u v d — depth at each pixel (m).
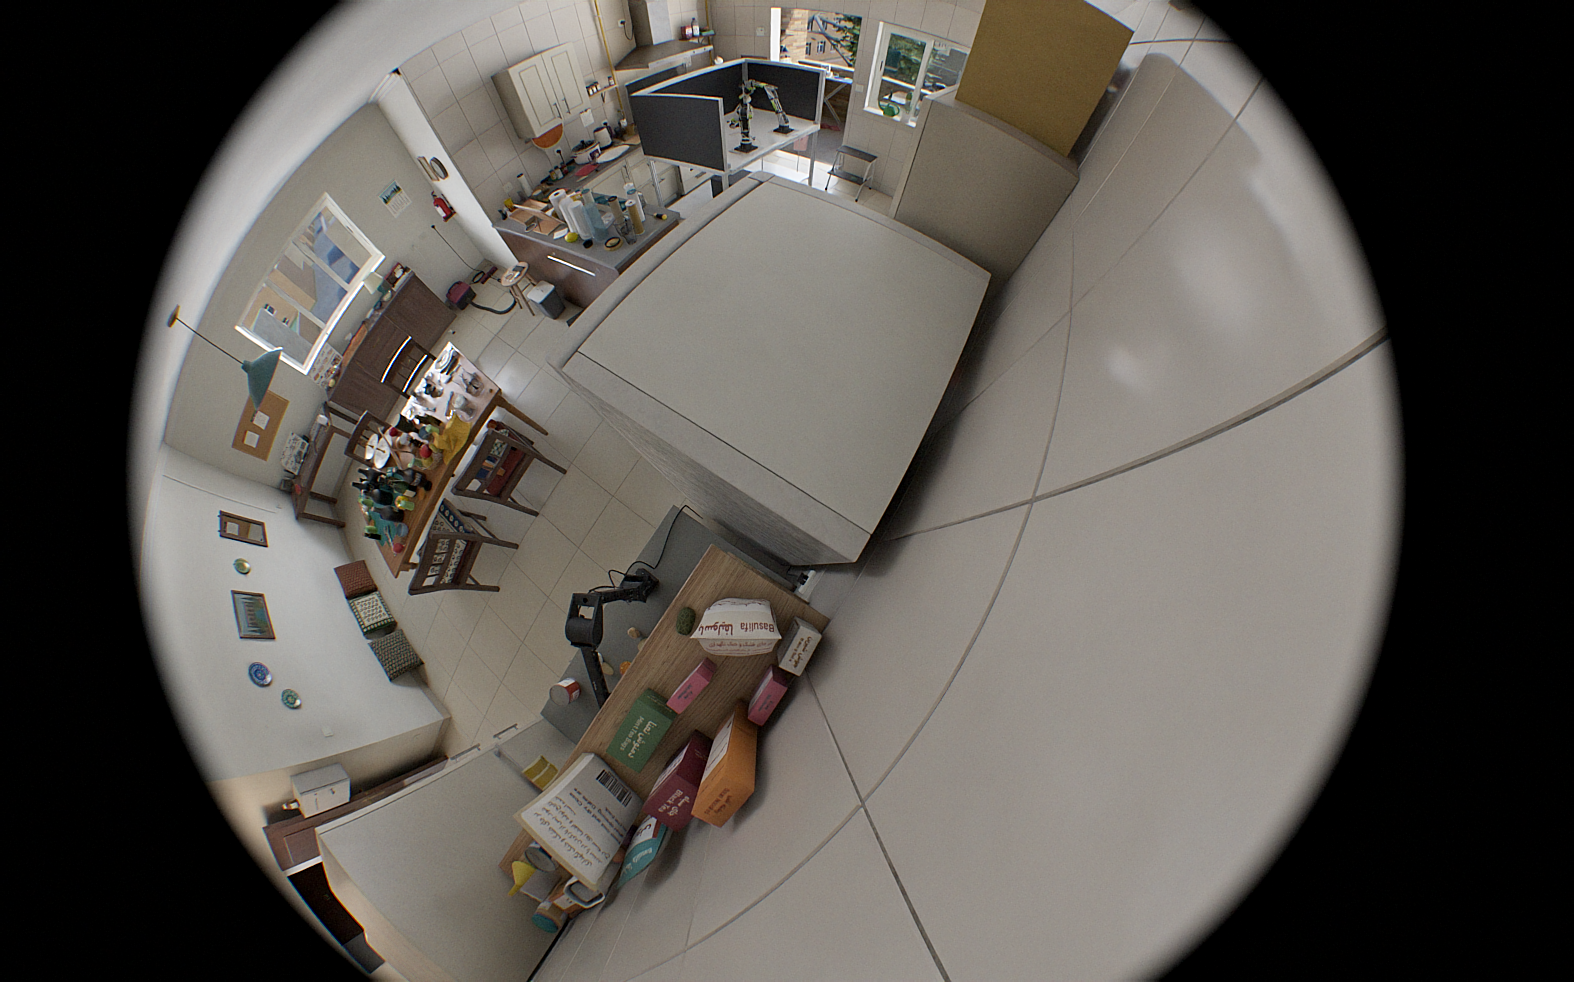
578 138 2.090
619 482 2.393
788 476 0.488
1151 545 0.098
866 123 2.525
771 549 1.320
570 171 2.188
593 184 2.211
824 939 0.080
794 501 0.479
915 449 0.499
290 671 0.665
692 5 1.432
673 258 0.594
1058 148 0.352
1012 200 0.468
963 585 0.260
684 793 0.368
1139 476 0.122
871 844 0.131
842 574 0.738
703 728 0.536
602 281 2.097
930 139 0.456
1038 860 0.052
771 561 2.268
